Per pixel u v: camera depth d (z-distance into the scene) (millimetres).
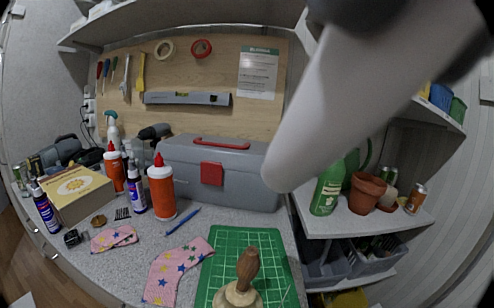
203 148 411
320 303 554
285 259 279
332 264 509
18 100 201
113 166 376
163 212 340
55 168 357
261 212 441
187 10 387
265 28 496
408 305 232
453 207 221
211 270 243
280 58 517
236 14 424
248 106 585
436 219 291
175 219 367
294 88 574
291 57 537
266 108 581
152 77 573
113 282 161
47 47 265
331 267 506
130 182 321
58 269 483
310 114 50
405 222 319
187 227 348
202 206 439
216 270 244
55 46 309
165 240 294
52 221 177
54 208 205
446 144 289
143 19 396
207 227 359
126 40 543
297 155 65
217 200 445
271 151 88
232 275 238
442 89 182
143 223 326
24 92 224
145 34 535
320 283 405
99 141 730
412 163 484
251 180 406
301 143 59
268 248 309
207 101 562
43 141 391
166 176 323
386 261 382
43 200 161
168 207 344
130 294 155
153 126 506
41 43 219
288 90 579
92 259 182
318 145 52
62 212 201
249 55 523
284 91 556
